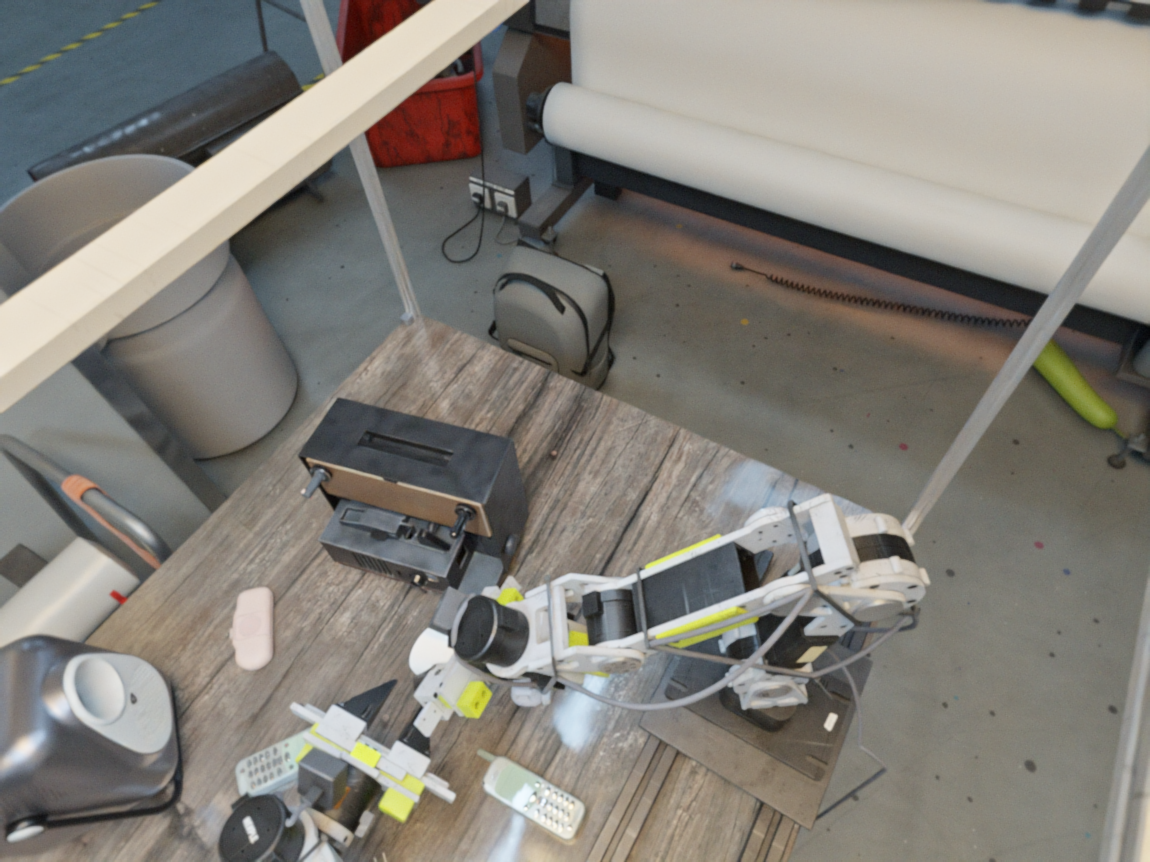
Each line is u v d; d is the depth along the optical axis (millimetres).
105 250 336
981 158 1657
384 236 1281
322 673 1039
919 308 2412
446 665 793
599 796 928
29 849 868
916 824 1567
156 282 337
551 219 2607
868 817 1579
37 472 1396
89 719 804
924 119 1661
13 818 797
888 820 1574
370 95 403
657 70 1918
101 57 3715
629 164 1995
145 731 879
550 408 1294
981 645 1779
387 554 1029
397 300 2586
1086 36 1479
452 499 935
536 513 1172
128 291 327
